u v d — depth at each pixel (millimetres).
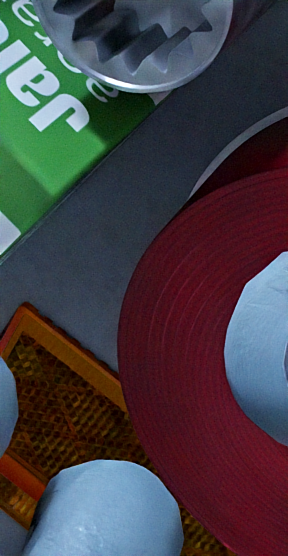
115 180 346
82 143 280
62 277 370
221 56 314
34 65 284
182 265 300
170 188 339
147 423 329
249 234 288
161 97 308
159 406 324
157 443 330
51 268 370
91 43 272
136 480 111
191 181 336
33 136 271
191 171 334
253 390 100
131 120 296
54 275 371
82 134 282
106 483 110
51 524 108
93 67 274
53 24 273
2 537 437
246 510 329
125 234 353
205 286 300
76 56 275
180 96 325
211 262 296
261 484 323
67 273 368
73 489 110
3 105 271
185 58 264
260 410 100
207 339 307
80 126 283
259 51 310
